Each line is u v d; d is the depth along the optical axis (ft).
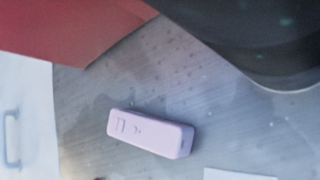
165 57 0.845
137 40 0.940
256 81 0.548
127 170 0.874
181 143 0.672
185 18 0.219
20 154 1.710
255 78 0.487
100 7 0.755
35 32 0.760
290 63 0.319
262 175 0.590
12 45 0.778
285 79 0.421
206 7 0.178
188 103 0.763
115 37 0.947
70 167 1.091
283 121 0.583
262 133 0.612
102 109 1.004
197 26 0.233
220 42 0.270
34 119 1.616
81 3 0.709
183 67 0.794
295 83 0.466
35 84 1.680
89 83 1.084
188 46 0.794
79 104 1.109
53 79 1.297
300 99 0.565
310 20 0.193
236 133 0.656
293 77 0.404
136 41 0.942
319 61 0.341
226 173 0.650
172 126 0.683
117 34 0.932
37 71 1.690
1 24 0.666
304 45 0.252
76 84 1.147
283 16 0.180
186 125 0.724
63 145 1.149
